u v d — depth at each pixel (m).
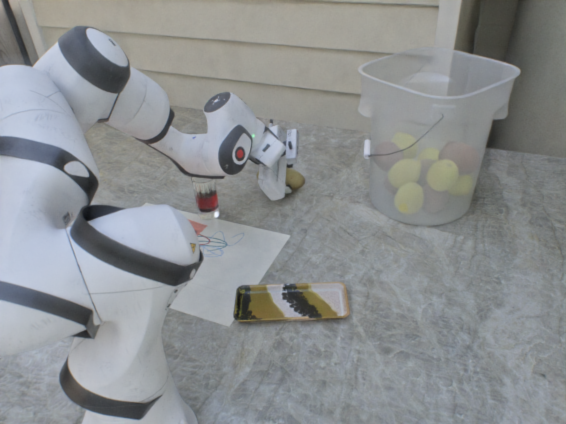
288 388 0.756
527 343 0.806
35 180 0.488
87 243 0.459
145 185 1.307
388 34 1.477
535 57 1.726
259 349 0.822
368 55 1.549
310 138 1.502
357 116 1.682
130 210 0.507
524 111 1.836
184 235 0.503
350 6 1.485
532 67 1.750
